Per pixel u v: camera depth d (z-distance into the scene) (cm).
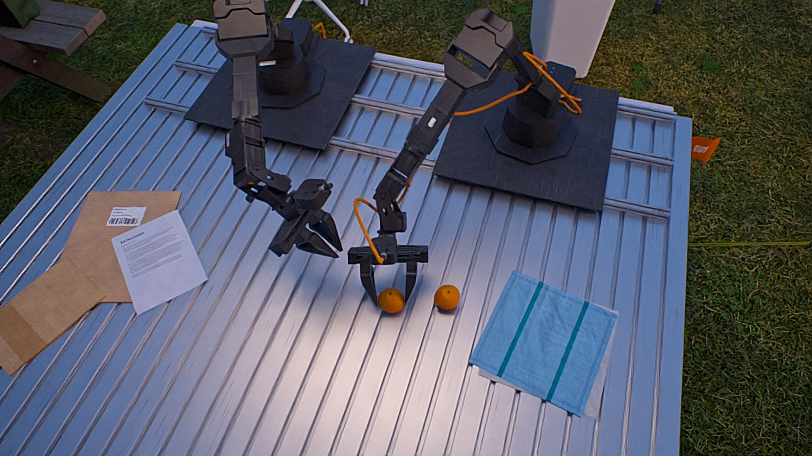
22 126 243.7
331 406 98.4
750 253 198.1
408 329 106.3
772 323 182.9
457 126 132.6
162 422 97.6
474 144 129.2
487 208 123.4
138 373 102.8
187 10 288.4
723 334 181.2
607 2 216.8
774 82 247.2
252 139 94.0
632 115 136.5
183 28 161.1
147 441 95.9
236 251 117.3
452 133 131.3
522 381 99.8
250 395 99.9
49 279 113.7
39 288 112.6
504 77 141.9
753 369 174.3
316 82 141.3
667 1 282.6
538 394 98.5
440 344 104.5
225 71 146.0
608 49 262.4
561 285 110.8
